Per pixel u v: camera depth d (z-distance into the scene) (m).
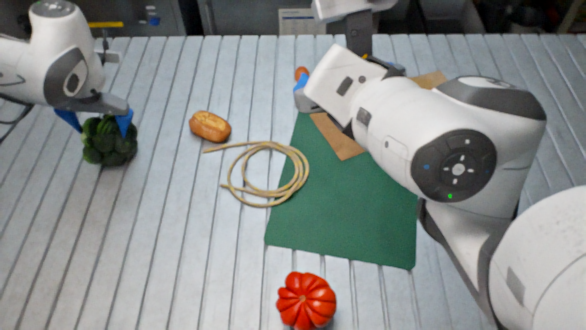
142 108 1.159
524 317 0.222
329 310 0.744
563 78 1.209
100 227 0.935
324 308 0.743
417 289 0.835
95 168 1.036
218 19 1.890
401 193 0.972
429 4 2.544
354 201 0.961
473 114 0.362
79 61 0.706
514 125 0.376
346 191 0.978
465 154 0.339
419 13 2.509
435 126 0.340
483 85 0.394
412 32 2.465
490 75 1.214
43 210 0.964
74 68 0.698
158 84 1.218
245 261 0.879
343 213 0.943
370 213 0.941
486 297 0.297
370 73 0.441
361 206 0.953
